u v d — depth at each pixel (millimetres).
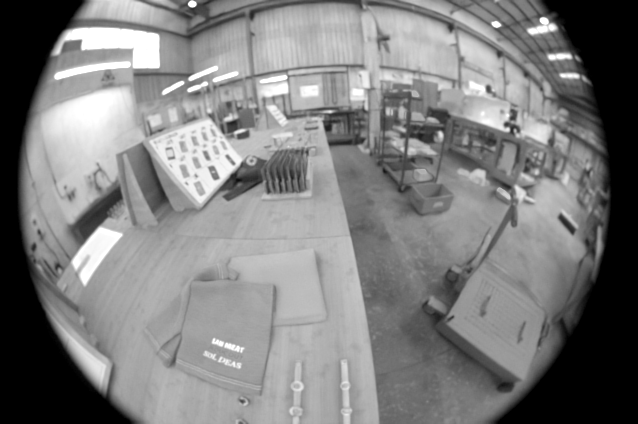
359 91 5548
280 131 1670
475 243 1031
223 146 763
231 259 310
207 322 177
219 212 478
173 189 471
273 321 201
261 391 102
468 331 393
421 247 1168
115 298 152
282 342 174
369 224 1506
